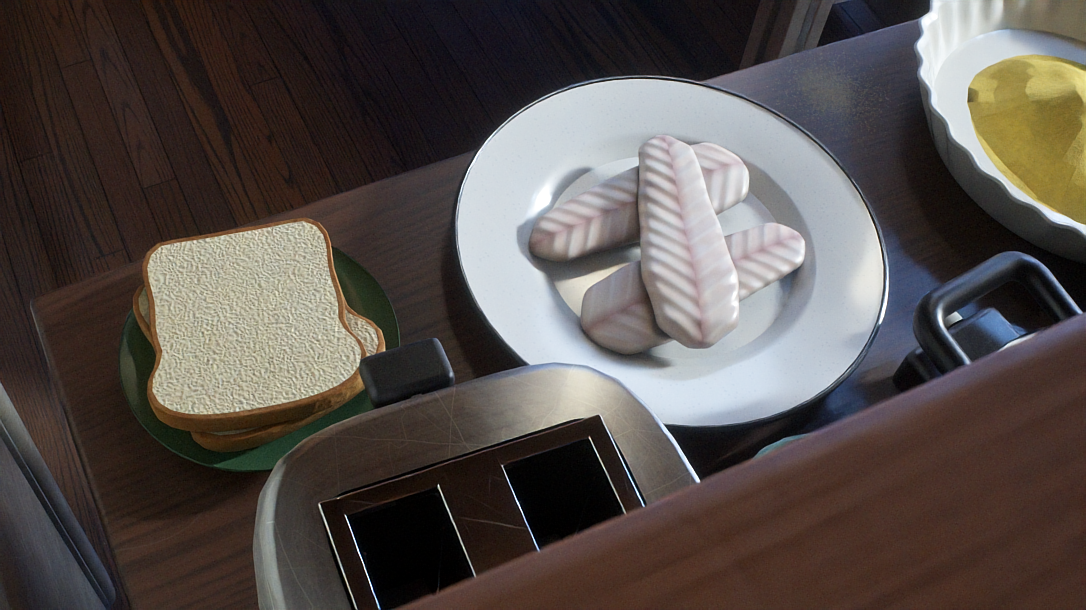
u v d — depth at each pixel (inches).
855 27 84.09
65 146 74.50
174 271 24.38
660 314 25.19
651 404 24.66
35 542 32.87
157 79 77.68
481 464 16.20
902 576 3.78
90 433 24.48
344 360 23.55
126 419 24.69
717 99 29.00
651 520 3.85
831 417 25.66
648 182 26.94
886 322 26.99
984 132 29.74
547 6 82.99
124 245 70.92
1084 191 28.40
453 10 82.27
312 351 23.61
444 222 27.64
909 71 31.15
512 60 80.14
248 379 23.22
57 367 25.21
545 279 26.53
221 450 23.45
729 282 25.69
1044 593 3.77
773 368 25.40
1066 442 4.06
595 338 25.44
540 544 18.72
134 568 23.10
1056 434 4.07
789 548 3.81
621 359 25.37
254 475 24.23
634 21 82.77
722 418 24.53
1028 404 4.13
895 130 30.01
